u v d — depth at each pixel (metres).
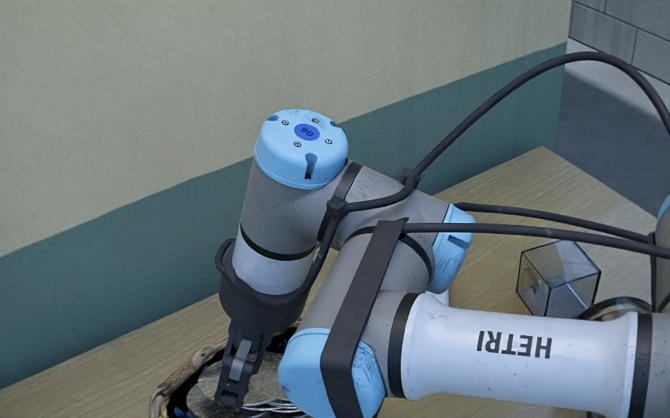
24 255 0.811
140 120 0.809
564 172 1.128
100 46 0.733
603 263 0.944
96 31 0.721
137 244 0.899
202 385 0.667
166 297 0.973
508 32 1.074
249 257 0.505
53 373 0.852
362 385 0.352
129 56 0.759
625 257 0.950
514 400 0.349
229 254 0.543
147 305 0.961
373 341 0.364
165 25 0.763
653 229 0.993
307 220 0.459
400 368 0.358
